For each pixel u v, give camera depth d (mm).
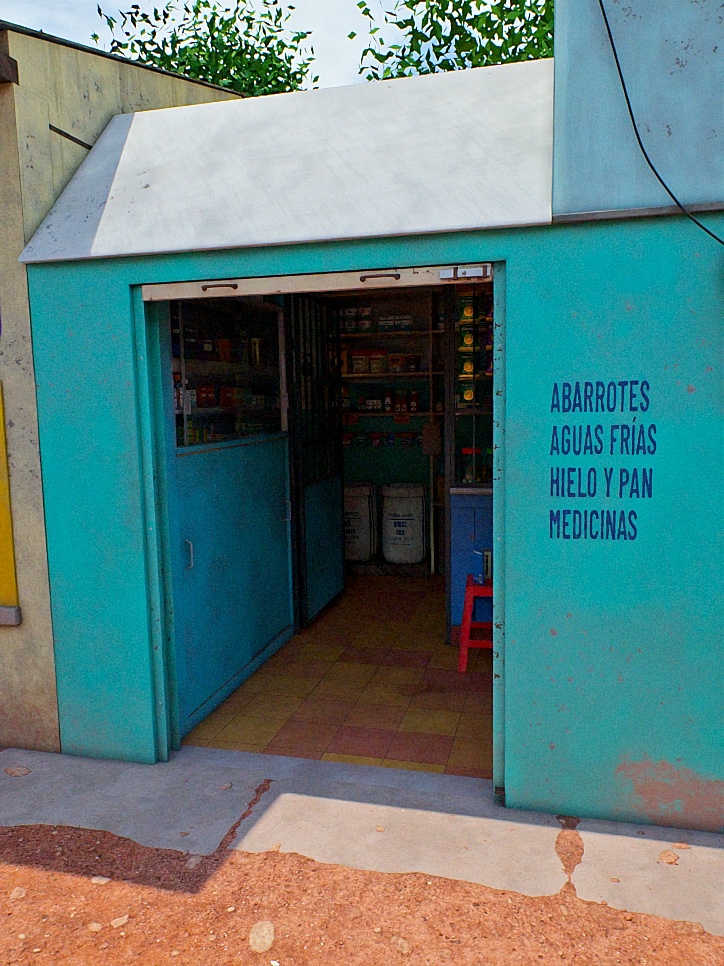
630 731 2449
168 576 2971
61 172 3017
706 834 2415
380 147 2730
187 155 2992
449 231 2394
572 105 2251
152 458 2890
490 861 2293
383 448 6247
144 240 2669
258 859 2331
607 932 1991
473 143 2619
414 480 6211
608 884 2180
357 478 6336
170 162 2985
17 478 2941
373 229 2428
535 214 2303
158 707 2937
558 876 2220
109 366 2778
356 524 5975
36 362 2856
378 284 2499
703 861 2278
